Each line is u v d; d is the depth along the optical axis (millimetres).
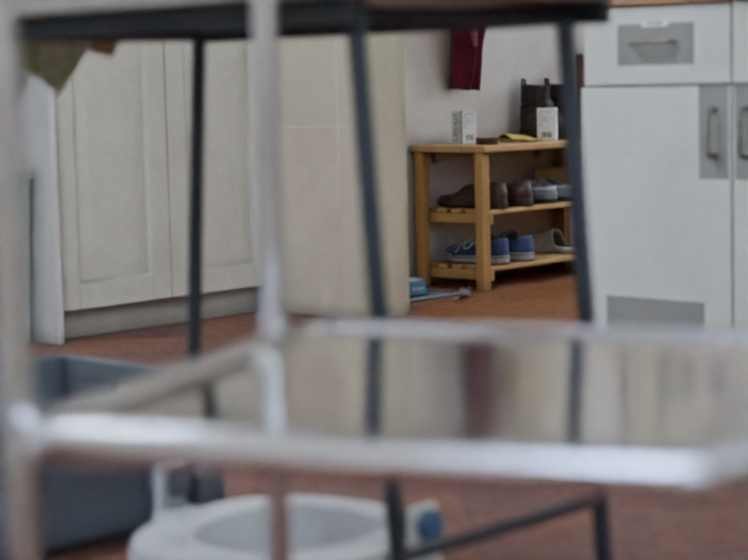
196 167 2664
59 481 2644
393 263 5201
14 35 1177
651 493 1017
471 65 6041
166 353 4632
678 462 1010
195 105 2650
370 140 1931
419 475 1061
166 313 5198
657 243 4016
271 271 1587
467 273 5901
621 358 1414
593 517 2220
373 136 1935
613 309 4115
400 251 5220
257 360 1448
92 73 4899
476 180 5794
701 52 3892
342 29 2474
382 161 5145
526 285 5960
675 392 1257
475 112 5988
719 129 3880
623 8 4019
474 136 5994
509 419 1172
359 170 1935
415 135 5993
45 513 2629
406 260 5300
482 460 1046
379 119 5126
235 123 5282
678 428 1129
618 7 4079
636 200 4044
